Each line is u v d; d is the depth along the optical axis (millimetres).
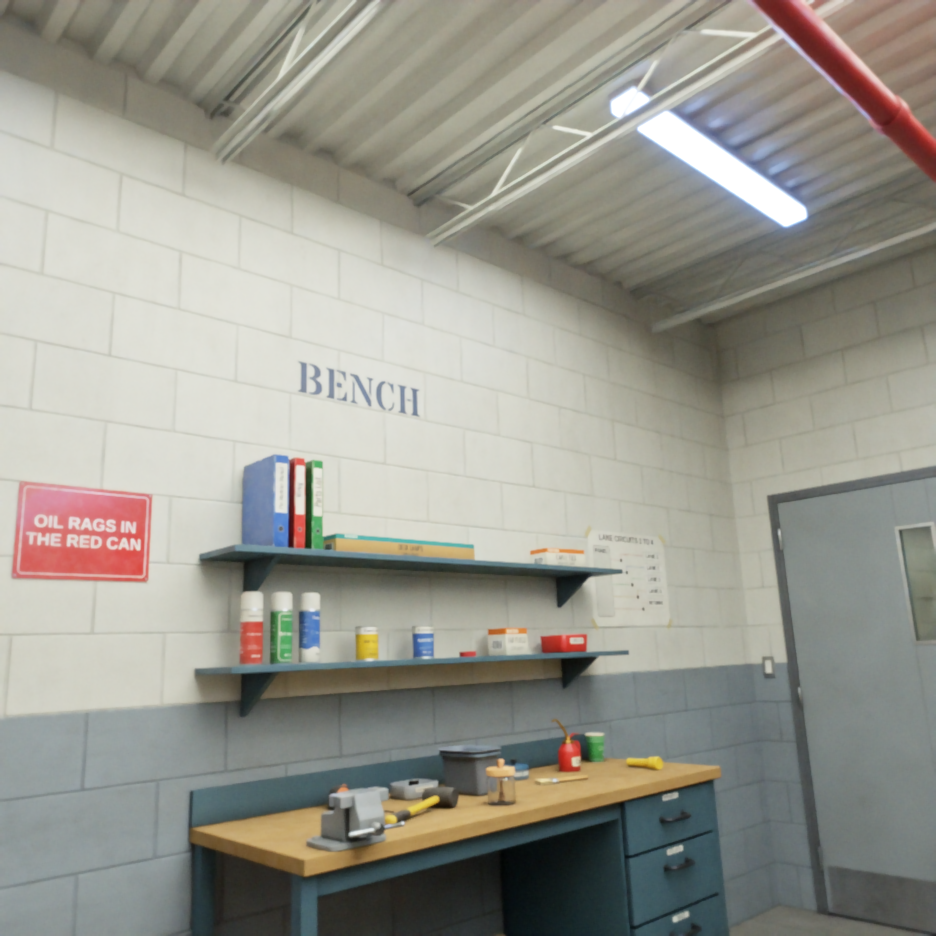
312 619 2586
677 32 2551
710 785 3098
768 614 4545
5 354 2271
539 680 3428
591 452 3966
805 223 3797
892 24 2603
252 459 2723
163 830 2309
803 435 4527
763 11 1995
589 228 3830
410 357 3289
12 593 2169
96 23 2517
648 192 3574
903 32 2693
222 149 2705
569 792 2676
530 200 3527
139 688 2339
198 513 2560
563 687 3504
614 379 4214
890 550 4109
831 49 2142
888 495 4149
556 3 2463
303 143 3100
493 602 3336
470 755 2689
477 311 3611
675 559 4271
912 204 3460
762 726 4490
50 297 2383
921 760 3889
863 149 3260
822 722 4248
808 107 3050
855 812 4075
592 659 3410
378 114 2990
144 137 2685
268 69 2700
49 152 2463
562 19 2570
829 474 4393
